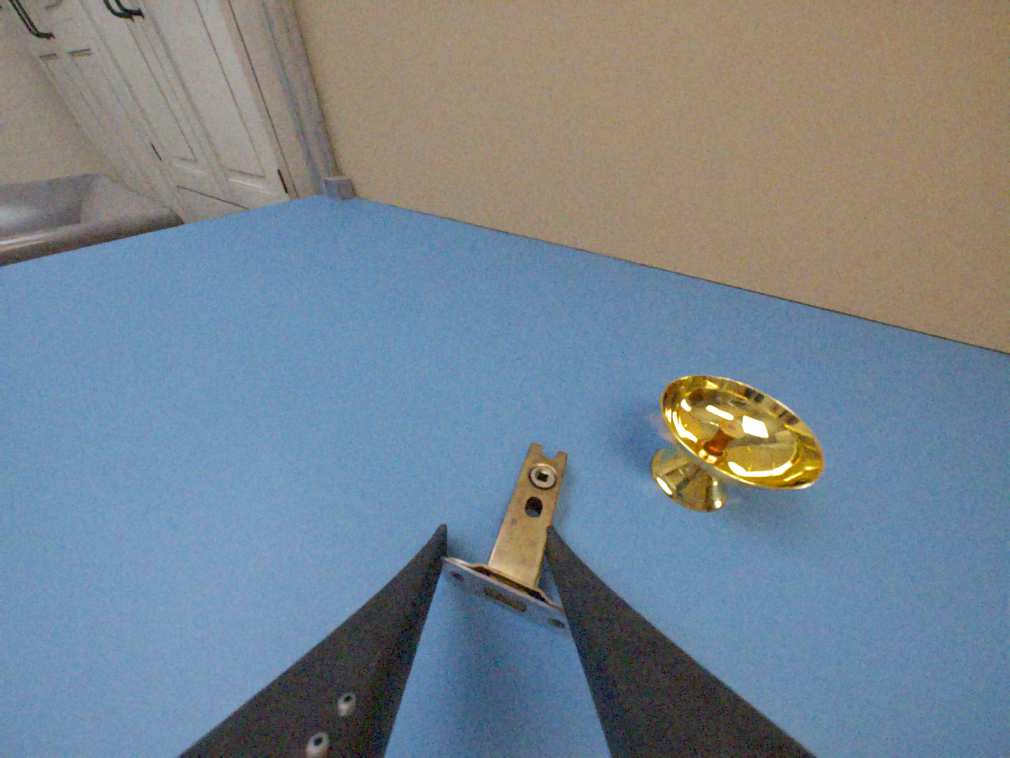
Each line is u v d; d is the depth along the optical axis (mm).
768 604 141
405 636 82
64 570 146
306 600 139
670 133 330
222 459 191
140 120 995
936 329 302
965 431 217
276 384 240
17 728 109
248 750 51
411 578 104
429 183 533
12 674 119
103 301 326
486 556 154
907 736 112
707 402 180
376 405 226
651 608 139
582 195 412
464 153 469
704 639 132
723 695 61
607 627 80
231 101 697
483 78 399
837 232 303
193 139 876
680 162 339
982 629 135
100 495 173
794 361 272
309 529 162
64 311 311
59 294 336
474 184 488
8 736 108
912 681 122
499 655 127
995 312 276
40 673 120
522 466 175
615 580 147
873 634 133
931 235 273
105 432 204
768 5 254
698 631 134
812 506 175
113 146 1275
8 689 116
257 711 58
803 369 264
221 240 459
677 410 177
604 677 69
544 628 134
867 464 196
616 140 359
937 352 285
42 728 109
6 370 246
